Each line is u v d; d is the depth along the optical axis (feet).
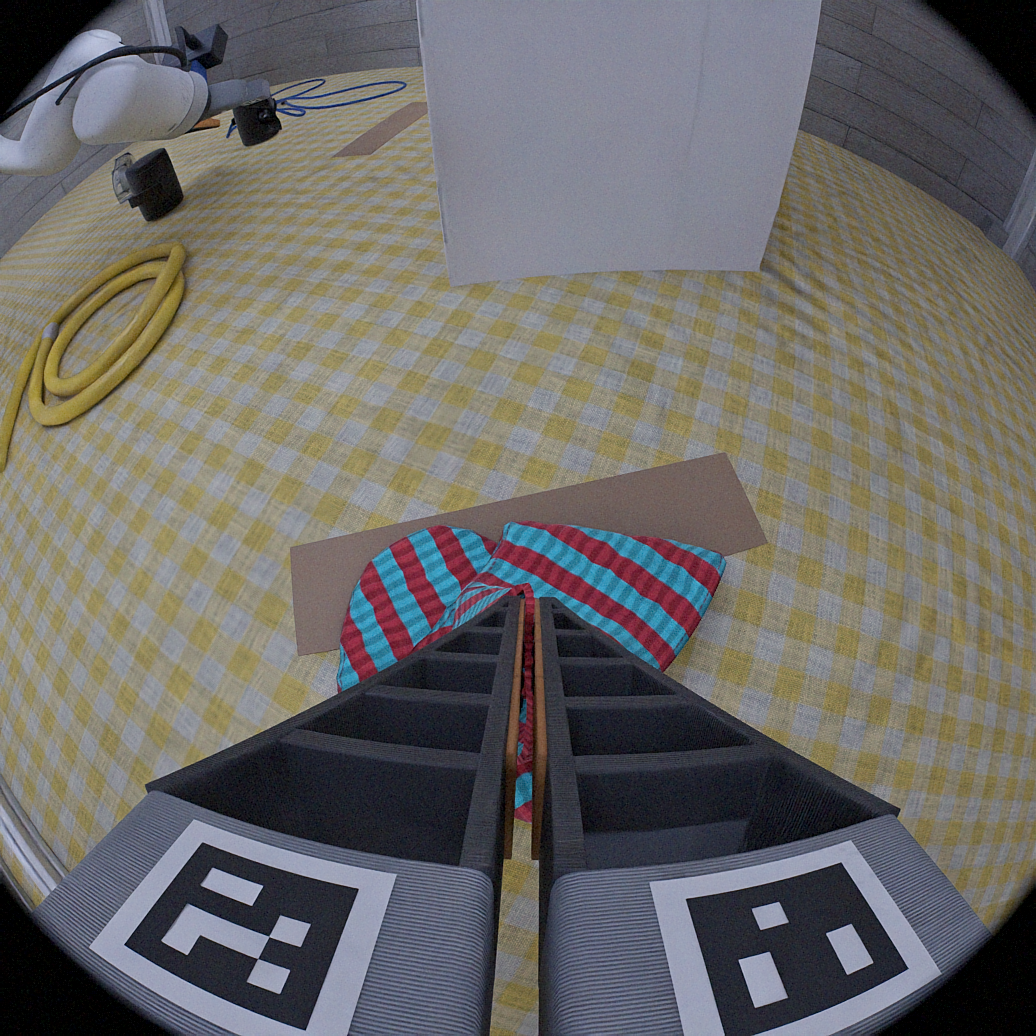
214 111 0.996
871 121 1.422
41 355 0.873
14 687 0.507
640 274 0.941
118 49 0.468
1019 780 0.411
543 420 0.757
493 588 0.468
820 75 1.366
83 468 0.735
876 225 1.195
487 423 0.755
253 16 1.767
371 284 0.934
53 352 0.875
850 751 0.504
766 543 0.654
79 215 1.579
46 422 0.769
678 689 0.211
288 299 0.927
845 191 1.313
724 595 0.621
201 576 0.634
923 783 0.460
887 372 0.833
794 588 0.622
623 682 0.248
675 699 0.201
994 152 1.050
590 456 0.725
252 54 2.092
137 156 1.981
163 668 0.563
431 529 0.653
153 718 0.526
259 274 0.987
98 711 0.518
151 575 0.632
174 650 0.578
